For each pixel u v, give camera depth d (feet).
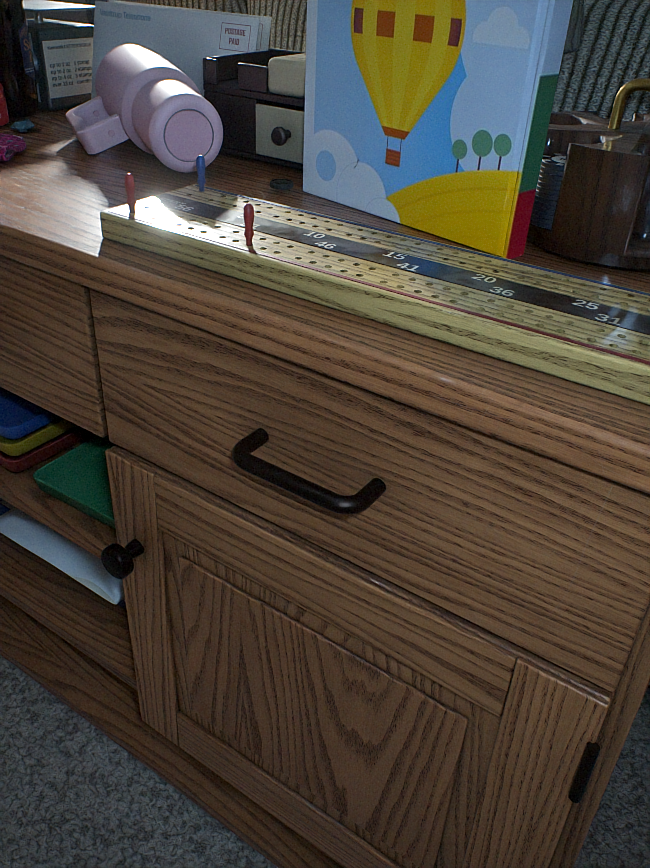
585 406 1.185
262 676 2.051
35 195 2.018
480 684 1.562
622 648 1.335
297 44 3.086
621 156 1.567
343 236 1.639
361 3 1.778
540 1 1.471
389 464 1.470
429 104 1.736
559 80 2.511
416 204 1.863
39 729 3.341
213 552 1.927
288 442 1.611
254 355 1.559
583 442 1.149
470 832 1.827
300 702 1.996
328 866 2.652
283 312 1.443
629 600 1.285
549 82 1.548
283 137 2.211
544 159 1.704
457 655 1.565
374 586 1.630
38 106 2.974
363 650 1.767
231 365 1.612
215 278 1.574
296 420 1.568
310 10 1.898
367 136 1.903
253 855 2.917
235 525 1.822
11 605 3.619
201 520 1.897
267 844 2.708
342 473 1.556
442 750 1.733
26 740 3.294
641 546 1.227
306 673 1.921
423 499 1.458
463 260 1.540
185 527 1.952
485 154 1.673
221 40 2.589
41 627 3.511
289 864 2.652
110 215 1.707
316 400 1.511
